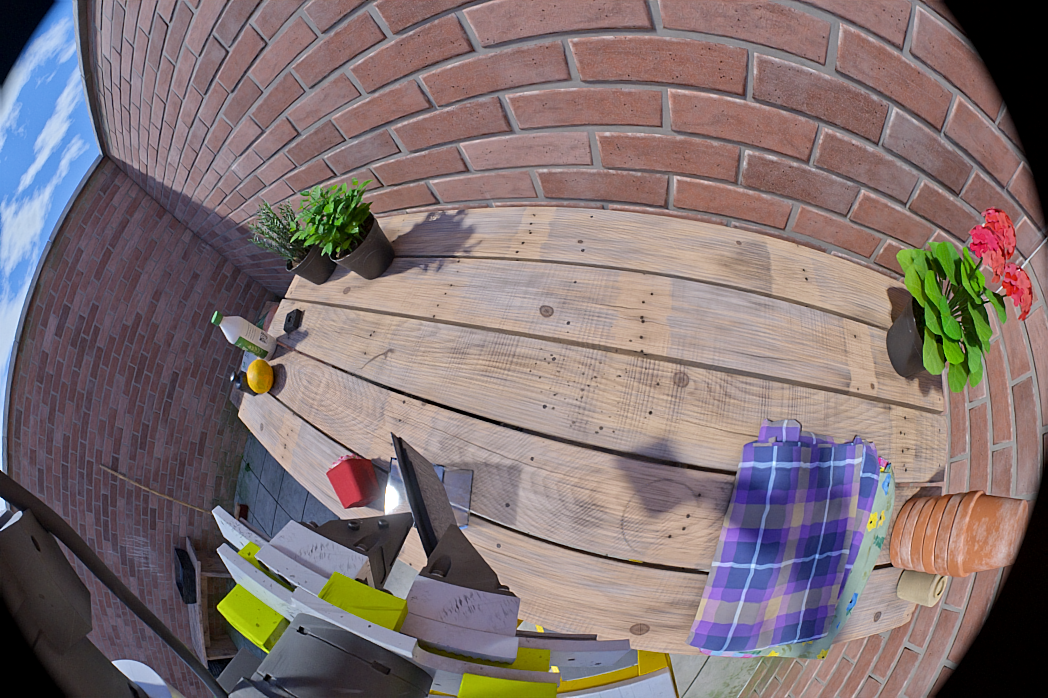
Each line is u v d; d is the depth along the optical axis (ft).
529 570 1.037
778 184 0.917
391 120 1.415
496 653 0.224
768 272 1.129
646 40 0.663
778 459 0.761
